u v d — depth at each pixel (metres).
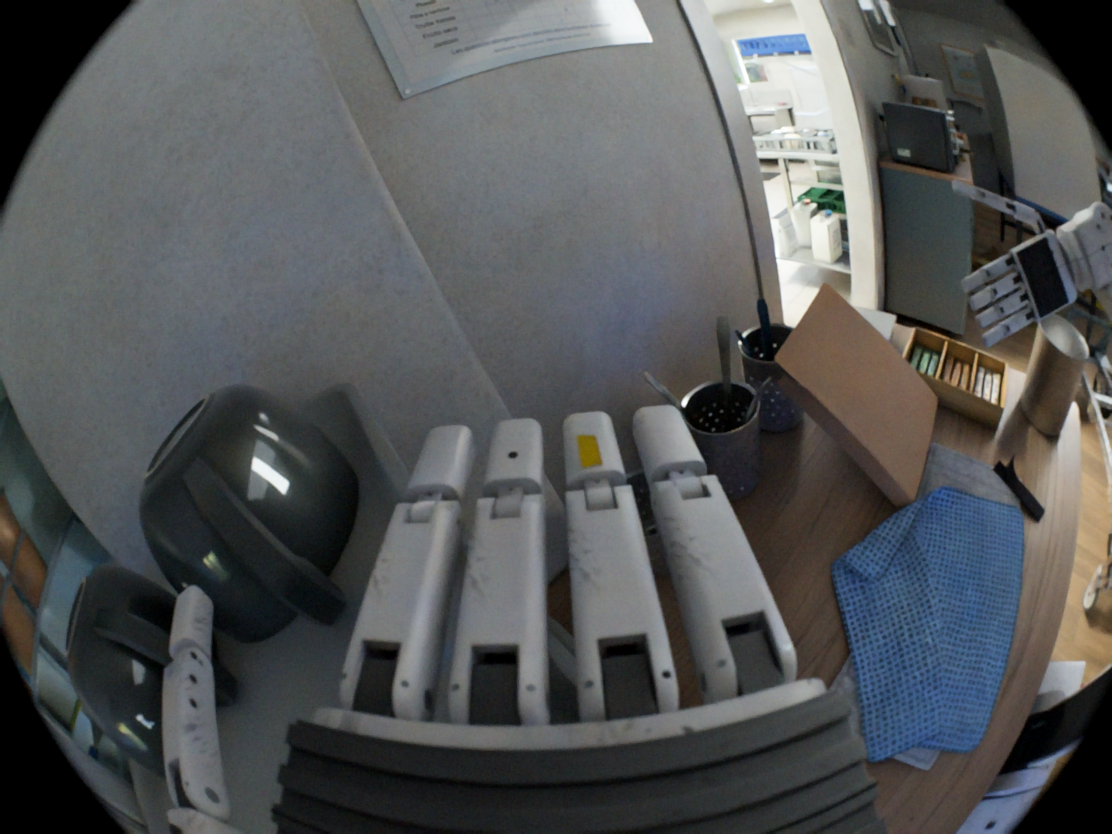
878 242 1.452
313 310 0.266
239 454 0.129
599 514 0.086
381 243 0.281
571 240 0.570
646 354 0.739
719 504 0.085
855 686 0.283
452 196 0.449
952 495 0.358
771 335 0.543
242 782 0.077
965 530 0.323
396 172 0.397
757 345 0.565
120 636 0.070
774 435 0.560
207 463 0.116
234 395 0.145
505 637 0.062
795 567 0.413
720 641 0.058
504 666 0.059
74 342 0.130
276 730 0.099
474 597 0.070
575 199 0.549
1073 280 0.145
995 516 0.306
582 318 0.629
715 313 0.826
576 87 0.476
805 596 0.383
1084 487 0.614
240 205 0.201
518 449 0.109
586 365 0.664
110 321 0.154
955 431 0.420
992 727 0.143
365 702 0.052
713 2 2.788
